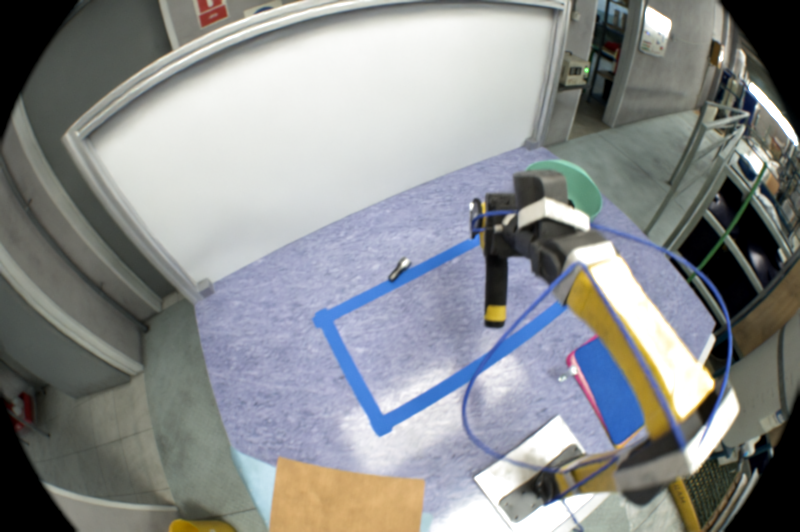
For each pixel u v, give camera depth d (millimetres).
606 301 224
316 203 819
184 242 661
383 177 875
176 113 441
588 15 1441
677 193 1583
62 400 1241
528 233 371
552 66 792
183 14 676
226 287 798
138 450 1173
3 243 406
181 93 419
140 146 434
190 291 729
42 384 1227
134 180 472
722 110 2995
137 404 1353
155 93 382
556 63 772
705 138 3006
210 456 1226
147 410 1339
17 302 547
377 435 575
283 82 528
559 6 586
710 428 118
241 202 686
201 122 490
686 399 149
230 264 800
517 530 418
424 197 942
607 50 2379
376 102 679
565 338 663
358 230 881
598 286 238
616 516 897
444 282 771
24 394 878
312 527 454
